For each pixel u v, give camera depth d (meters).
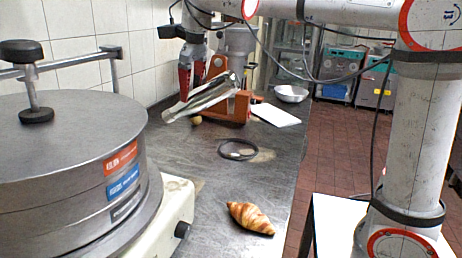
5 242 0.303
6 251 0.308
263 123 1.197
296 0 0.615
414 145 0.453
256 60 2.792
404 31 0.399
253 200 0.724
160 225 0.458
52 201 0.306
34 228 0.308
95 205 0.346
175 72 1.311
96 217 0.353
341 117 3.654
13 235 0.302
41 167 0.295
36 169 0.291
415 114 0.440
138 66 1.033
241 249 0.577
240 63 1.188
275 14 0.663
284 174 0.844
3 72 0.337
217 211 0.677
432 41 0.386
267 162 0.903
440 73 0.396
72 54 0.749
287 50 2.731
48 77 0.694
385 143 3.010
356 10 0.561
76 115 0.420
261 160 0.912
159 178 0.512
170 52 1.233
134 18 0.960
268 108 1.336
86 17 0.769
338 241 0.725
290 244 1.651
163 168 0.833
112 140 0.359
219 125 1.148
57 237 0.326
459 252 1.674
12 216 0.293
